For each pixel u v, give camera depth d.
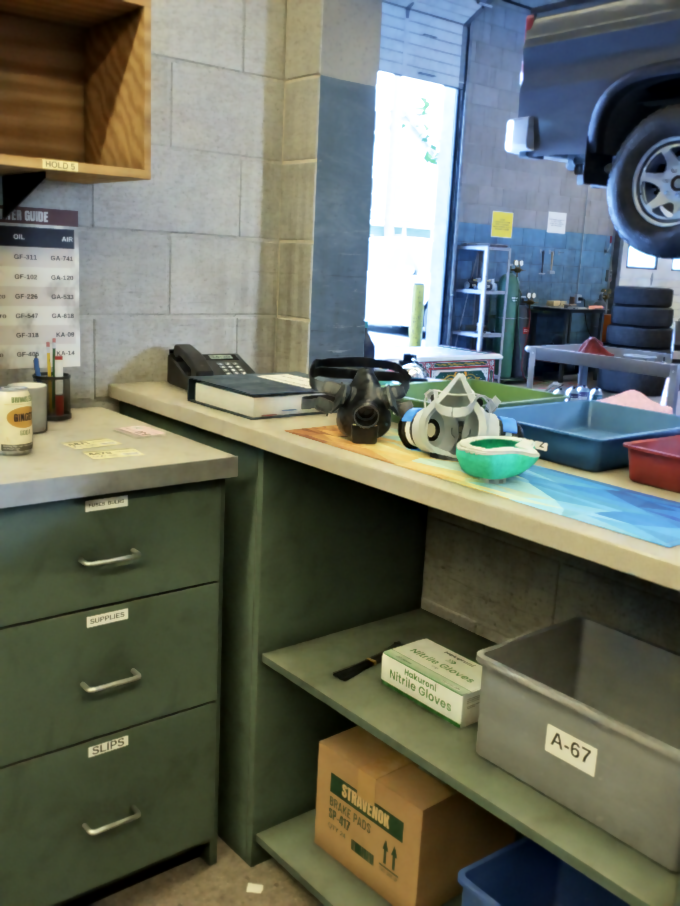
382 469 1.434
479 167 9.693
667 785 1.218
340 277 2.397
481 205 9.826
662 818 1.229
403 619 2.050
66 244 2.061
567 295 11.086
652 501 1.309
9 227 1.974
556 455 1.535
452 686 1.595
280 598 1.842
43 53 1.941
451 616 2.052
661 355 4.525
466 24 9.079
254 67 2.280
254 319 2.430
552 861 1.728
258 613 1.815
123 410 2.207
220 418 1.805
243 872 1.925
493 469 1.312
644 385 9.609
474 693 1.584
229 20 2.211
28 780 1.602
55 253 2.049
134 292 2.194
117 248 2.144
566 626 1.608
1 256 1.975
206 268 2.307
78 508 1.560
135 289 2.194
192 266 2.280
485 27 9.348
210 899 1.840
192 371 2.113
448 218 9.536
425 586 2.110
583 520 1.192
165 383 2.238
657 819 1.236
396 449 1.582
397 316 15.684
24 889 1.640
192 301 2.300
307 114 2.280
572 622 1.617
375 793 1.737
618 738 1.272
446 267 9.659
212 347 2.364
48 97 1.966
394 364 1.707
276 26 2.297
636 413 1.802
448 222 9.547
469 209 9.722
